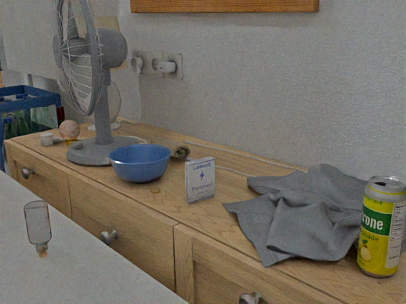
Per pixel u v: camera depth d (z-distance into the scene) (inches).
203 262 29.67
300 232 28.46
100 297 25.93
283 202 32.65
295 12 39.28
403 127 34.74
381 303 22.77
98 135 45.44
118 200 36.01
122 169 37.25
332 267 25.96
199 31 48.42
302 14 38.83
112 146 45.13
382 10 33.81
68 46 38.33
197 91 50.91
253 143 46.55
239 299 25.99
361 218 24.94
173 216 32.60
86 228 41.64
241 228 30.47
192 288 31.31
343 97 37.85
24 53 68.76
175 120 55.05
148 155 41.86
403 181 23.97
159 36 53.49
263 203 34.28
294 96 41.45
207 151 47.18
